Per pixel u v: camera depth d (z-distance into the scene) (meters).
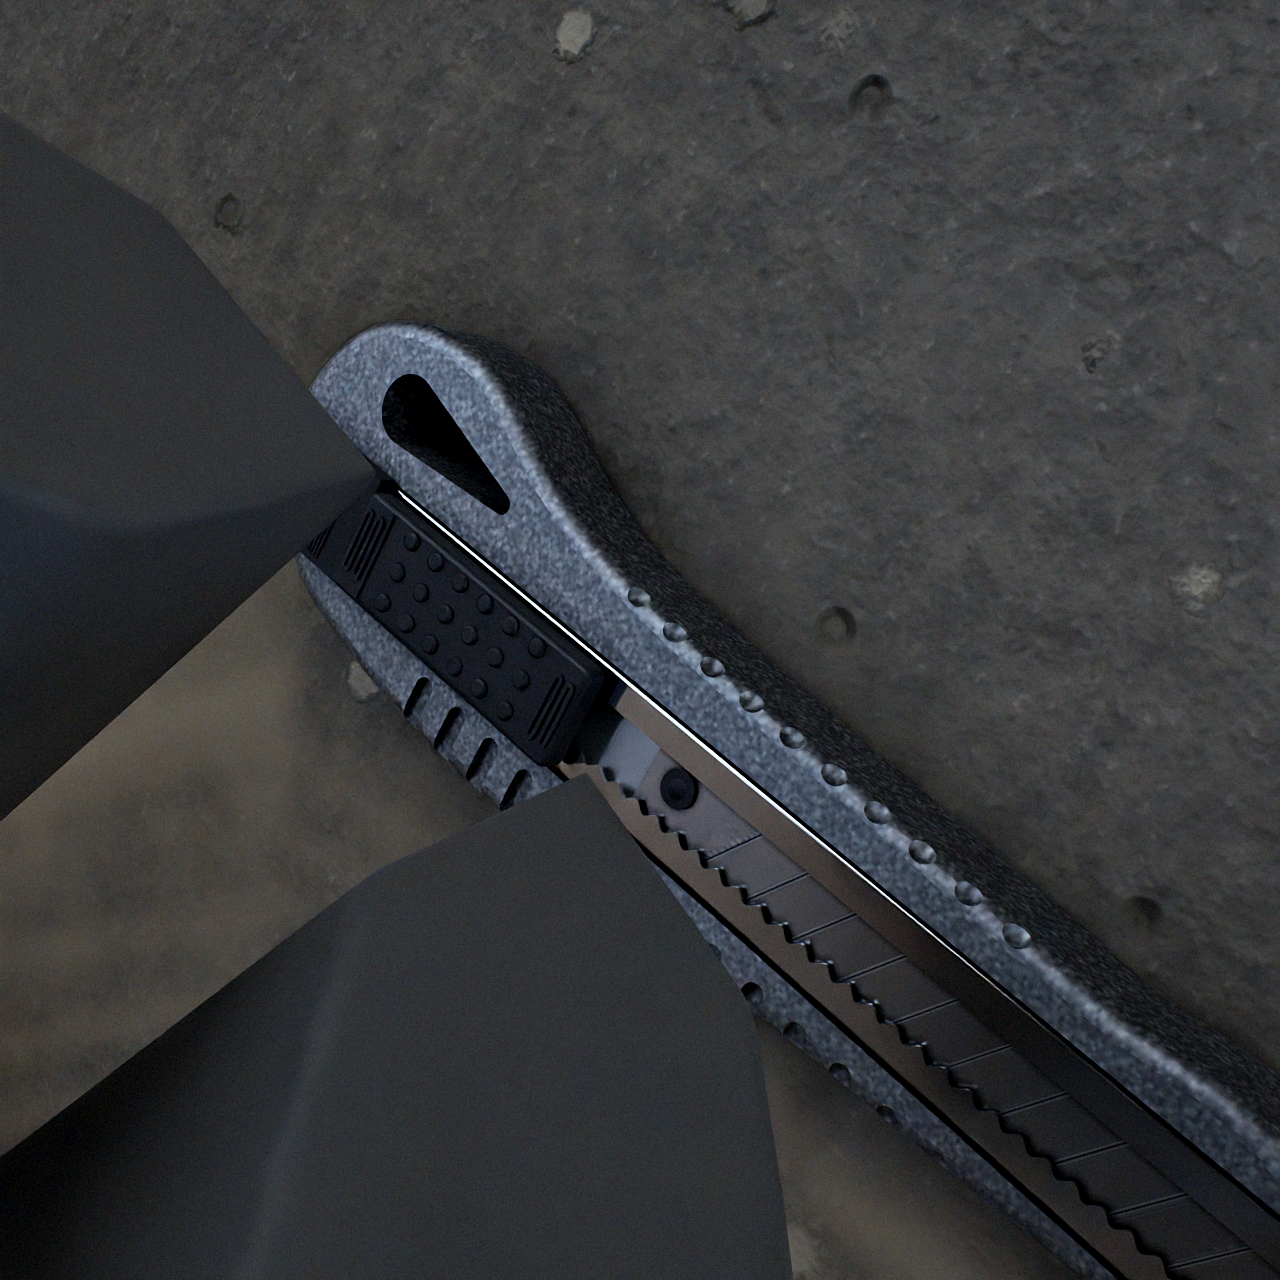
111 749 0.194
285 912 0.179
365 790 0.172
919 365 0.137
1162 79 0.126
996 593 0.133
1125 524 0.127
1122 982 0.122
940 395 0.136
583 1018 0.055
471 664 0.147
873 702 0.139
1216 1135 0.113
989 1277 0.133
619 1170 0.050
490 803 0.163
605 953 0.060
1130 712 0.127
